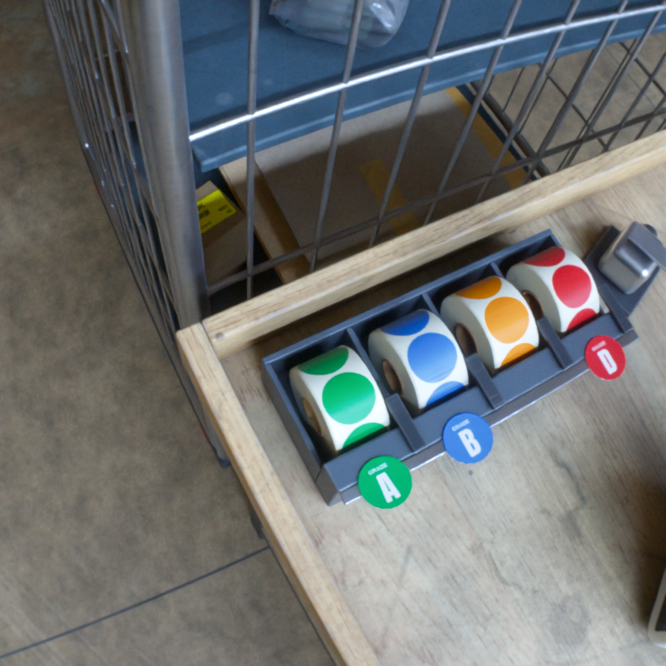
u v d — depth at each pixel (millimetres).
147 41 287
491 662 431
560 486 486
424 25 520
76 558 1219
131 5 272
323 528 461
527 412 506
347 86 402
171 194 405
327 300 498
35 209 1500
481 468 487
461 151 1303
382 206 581
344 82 400
